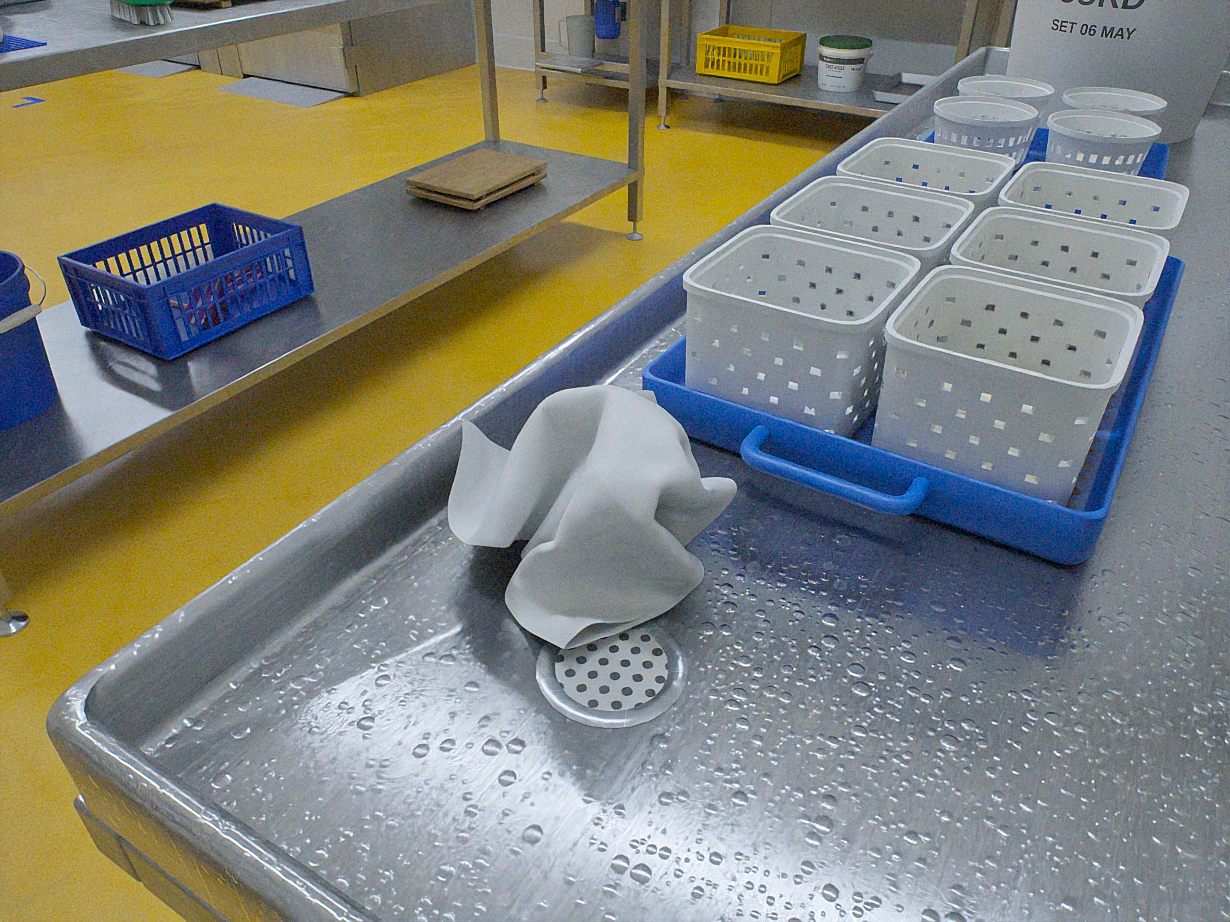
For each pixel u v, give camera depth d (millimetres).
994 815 336
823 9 4228
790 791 344
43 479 1545
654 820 334
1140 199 666
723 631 412
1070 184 686
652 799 341
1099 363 505
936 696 382
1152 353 561
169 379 1824
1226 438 544
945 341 548
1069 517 432
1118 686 387
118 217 3237
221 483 1939
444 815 335
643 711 373
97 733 316
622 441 389
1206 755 358
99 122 4255
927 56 4093
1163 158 912
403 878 315
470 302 2677
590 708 375
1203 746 362
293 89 4733
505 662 396
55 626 1593
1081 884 314
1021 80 952
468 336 2499
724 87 3954
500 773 350
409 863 320
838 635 411
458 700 379
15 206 3324
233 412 2172
